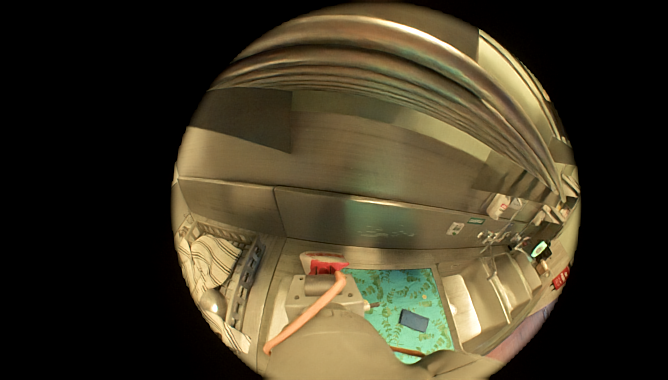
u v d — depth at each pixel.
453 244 0.759
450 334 0.375
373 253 0.652
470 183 0.519
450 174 0.485
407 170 0.465
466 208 0.615
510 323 0.369
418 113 0.343
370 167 0.448
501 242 0.903
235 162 0.354
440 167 0.464
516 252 0.956
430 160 0.445
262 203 0.450
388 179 0.483
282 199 0.452
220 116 0.089
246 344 0.175
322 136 0.366
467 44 0.053
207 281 0.227
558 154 0.300
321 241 0.622
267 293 0.368
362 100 0.313
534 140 0.067
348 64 0.076
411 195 0.536
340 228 0.572
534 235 1.104
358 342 0.060
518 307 0.545
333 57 0.068
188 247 0.239
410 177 0.484
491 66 0.207
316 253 0.287
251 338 0.207
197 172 0.312
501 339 0.299
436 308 0.474
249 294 0.326
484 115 0.102
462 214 0.595
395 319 0.420
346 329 0.070
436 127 0.371
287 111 0.279
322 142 0.378
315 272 0.216
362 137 0.382
